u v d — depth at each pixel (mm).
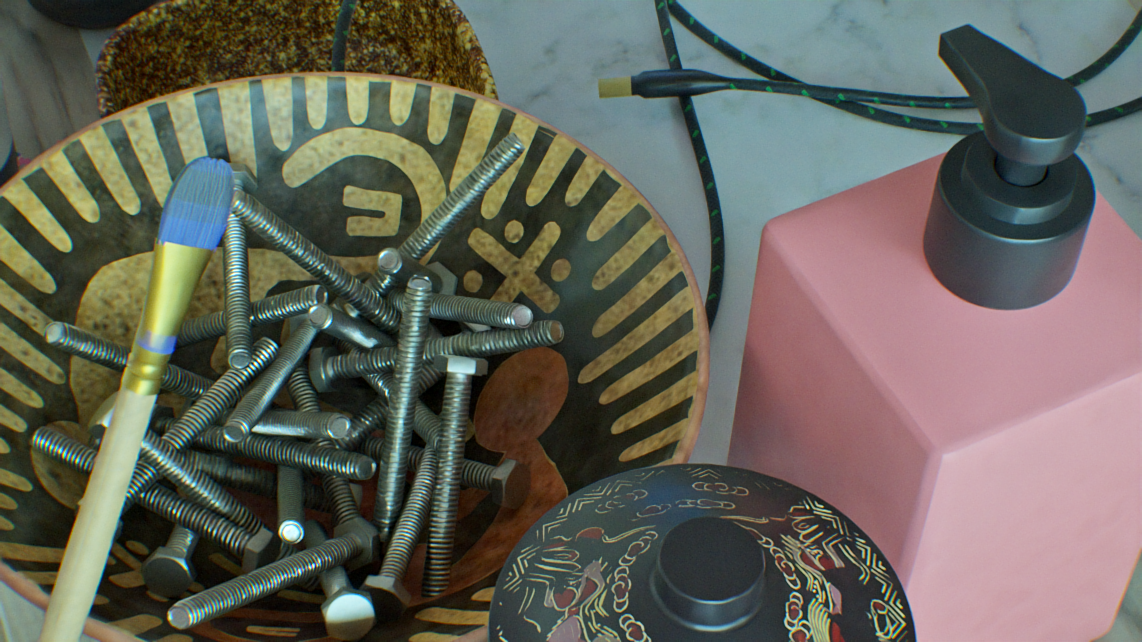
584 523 518
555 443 623
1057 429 550
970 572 584
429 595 591
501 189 654
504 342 611
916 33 805
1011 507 568
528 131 650
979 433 540
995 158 541
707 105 781
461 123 656
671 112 778
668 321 614
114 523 503
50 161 637
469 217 657
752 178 761
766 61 794
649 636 487
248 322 615
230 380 609
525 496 613
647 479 529
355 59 767
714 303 722
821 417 583
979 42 539
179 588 582
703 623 485
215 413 604
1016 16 811
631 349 621
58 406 621
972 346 549
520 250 651
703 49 797
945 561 572
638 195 633
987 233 534
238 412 593
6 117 708
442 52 750
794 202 755
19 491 591
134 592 579
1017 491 564
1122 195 760
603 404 619
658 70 776
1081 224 537
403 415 589
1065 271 548
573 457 614
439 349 618
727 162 765
